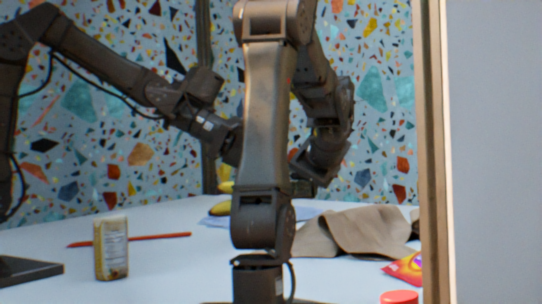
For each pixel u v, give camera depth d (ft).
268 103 3.174
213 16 7.440
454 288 2.189
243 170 3.101
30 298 3.761
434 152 2.238
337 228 4.461
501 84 2.461
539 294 2.666
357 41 6.539
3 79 4.170
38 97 6.082
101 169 6.537
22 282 4.063
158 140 7.037
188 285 3.906
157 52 7.052
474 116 2.304
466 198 2.251
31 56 6.042
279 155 3.133
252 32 3.273
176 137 7.209
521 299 2.545
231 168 7.369
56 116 6.206
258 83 3.203
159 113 4.752
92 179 6.463
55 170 6.187
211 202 6.912
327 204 6.532
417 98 2.237
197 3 7.417
